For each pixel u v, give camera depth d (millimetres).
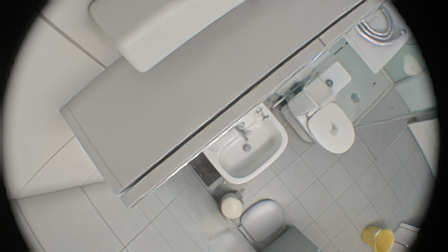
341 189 2046
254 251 1854
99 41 182
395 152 2081
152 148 213
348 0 230
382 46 604
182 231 827
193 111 217
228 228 1629
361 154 2079
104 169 211
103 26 138
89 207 452
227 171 1281
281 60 222
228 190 2045
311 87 1296
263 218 1974
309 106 1406
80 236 366
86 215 424
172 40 171
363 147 2086
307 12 228
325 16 228
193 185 1650
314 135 1643
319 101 1288
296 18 227
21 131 191
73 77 195
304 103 1438
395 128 2100
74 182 427
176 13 145
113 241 442
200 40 224
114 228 479
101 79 220
